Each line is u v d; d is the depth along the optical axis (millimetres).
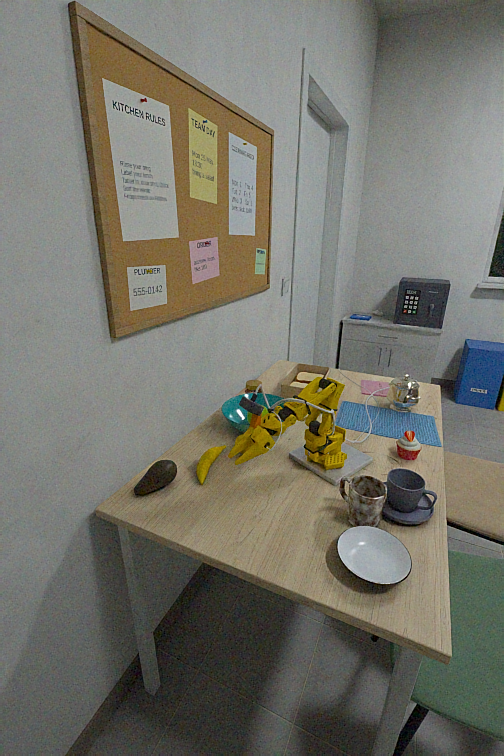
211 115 1020
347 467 982
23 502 702
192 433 1166
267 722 1063
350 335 3252
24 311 642
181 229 985
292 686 1150
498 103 2642
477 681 759
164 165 883
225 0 1009
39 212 637
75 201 697
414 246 3177
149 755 989
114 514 827
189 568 1389
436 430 1198
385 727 715
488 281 3122
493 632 861
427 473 985
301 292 2447
